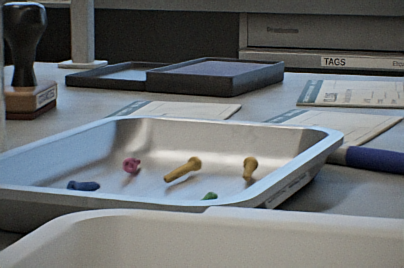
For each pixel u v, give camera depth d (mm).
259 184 425
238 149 562
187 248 280
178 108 739
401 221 282
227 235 277
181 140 573
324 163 574
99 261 282
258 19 2196
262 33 2198
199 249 279
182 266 280
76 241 276
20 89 713
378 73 2141
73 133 532
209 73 833
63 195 408
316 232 272
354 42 2147
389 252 267
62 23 2900
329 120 694
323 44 2165
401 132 666
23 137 644
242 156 559
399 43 2122
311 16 2163
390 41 2126
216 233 278
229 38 2773
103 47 2877
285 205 484
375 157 552
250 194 408
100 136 555
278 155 554
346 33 2149
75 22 981
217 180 522
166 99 796
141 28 2837
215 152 565
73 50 986
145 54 2846
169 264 281
